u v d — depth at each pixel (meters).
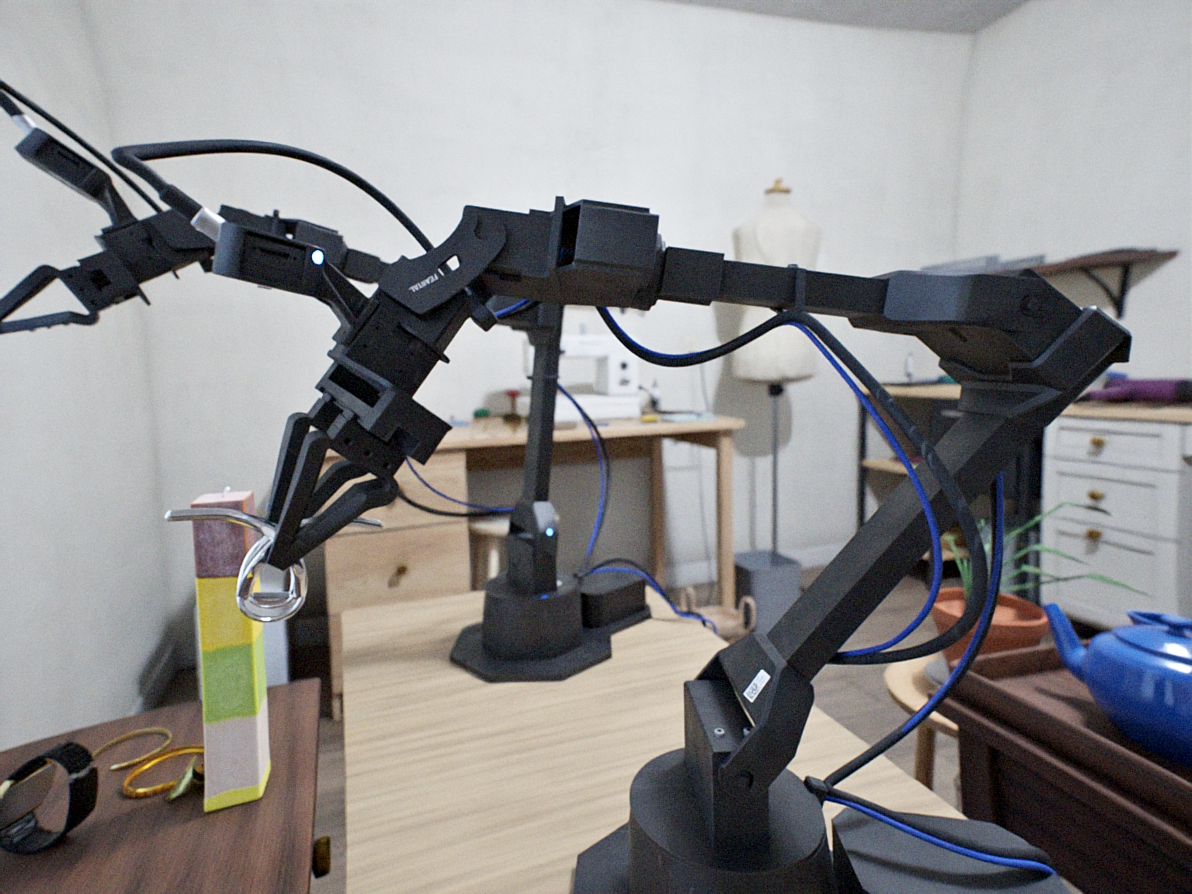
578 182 2.592
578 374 2.662
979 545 0.341
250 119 2.215
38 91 1.655
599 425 2.128
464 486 1.942
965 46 3.123
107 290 0.603
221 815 0.591
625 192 2.659
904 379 3.098
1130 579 2.144
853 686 2.028
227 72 2.186
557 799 0.595
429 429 0.343
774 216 2.468
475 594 1.103
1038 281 0.380
